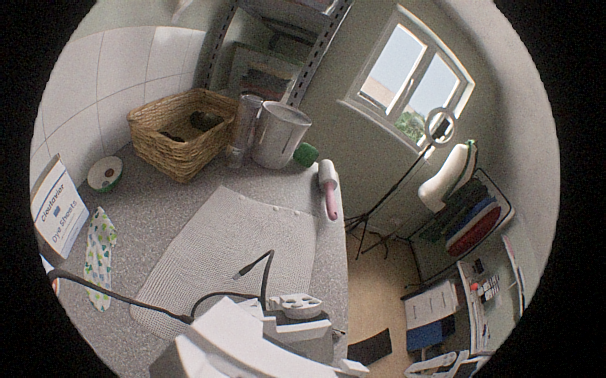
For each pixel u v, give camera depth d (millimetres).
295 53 921
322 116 1177
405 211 1633
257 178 403
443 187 983
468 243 950
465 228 926
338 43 838
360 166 1383
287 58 463
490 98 649
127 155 256
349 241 1604
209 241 236
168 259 182
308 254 302
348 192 1568
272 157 424
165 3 124
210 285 185
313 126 1233
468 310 439
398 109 1136
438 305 779
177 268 180
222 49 492
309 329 53
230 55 577
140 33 132
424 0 398
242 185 365
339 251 336
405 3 495
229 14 327
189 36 285
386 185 1461
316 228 360
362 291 1187
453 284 807
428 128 811
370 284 1270
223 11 324
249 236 281
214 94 435
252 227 293
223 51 508
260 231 299
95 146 162
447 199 1004
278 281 236
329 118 1179
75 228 79
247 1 300
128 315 80
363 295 1156
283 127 366
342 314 223
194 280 179
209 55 421
